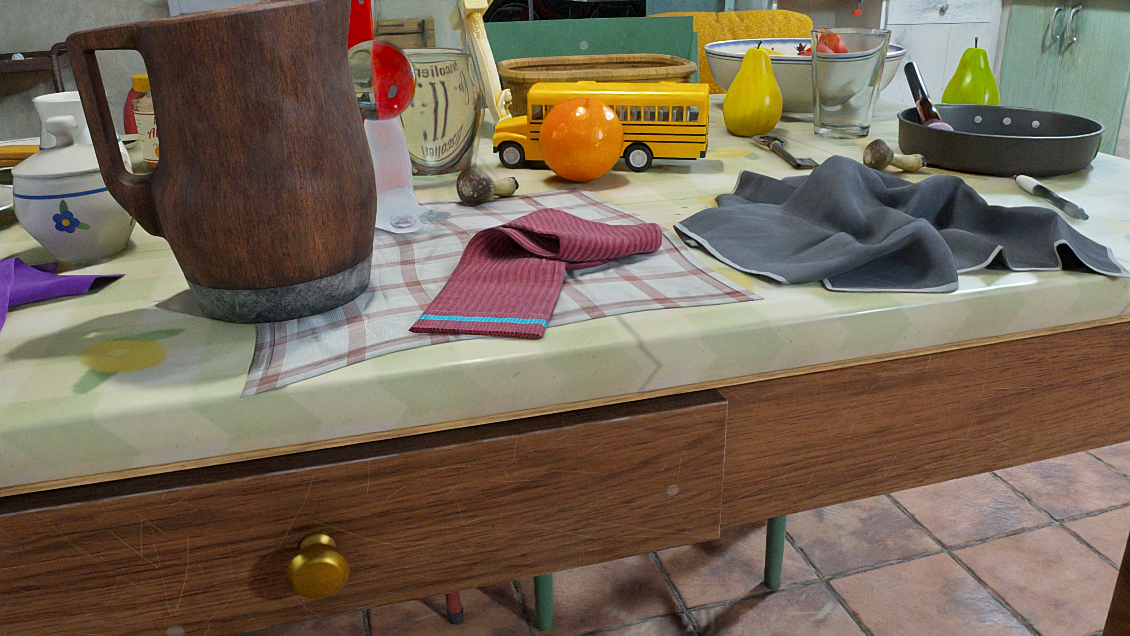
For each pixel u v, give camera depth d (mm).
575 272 566
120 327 496
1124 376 653
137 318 509
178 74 440
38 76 3207
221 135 447
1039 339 612
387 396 436
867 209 625
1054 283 536
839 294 521
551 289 526
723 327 480
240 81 440
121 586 461
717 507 558
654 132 816
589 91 817
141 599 467
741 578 1417
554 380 460
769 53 1140
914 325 515
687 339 473
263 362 445
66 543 443
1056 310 544
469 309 498
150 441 410
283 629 1324
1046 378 629
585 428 506
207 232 462
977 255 563
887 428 602
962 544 1485
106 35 456
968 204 622
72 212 586
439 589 521
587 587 1405
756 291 529
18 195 586
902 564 1438
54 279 570
